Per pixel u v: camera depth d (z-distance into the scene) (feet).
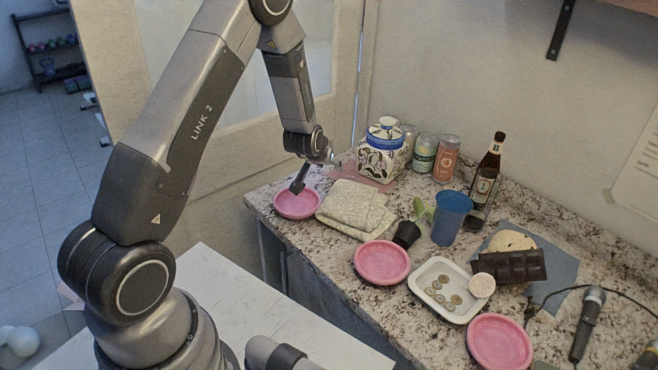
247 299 2.455
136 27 2.355
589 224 2.730
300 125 1.915
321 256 2.667
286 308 2.413
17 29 11.401
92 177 8.155
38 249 6.249
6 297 5.341
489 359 2.013
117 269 1.062
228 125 3.317
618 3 1.627
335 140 4.475
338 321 3.058
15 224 6.728
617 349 2.072
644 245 2.481
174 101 1.164
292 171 4.202
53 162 8.594
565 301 2.388
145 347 1.254
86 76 12.688
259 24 1.320
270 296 2.486
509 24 2.701
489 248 2.499
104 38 2.221
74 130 9.969
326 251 2.709
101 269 1.062
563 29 2.402
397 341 2.140
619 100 2.300
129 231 1.105
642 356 1.924
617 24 2.132
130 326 1.198
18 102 11.535
